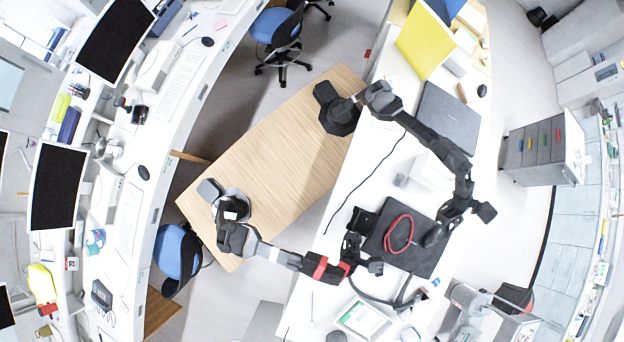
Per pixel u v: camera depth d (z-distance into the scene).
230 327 1.574
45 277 0.502
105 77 0.647
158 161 0.925
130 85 0.921
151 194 0.907
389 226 0.794
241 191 0.948
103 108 0.946
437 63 0.732
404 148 0.857
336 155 0.974
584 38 1.068
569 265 1.131
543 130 1.203
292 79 1.823
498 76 1.923
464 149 0.836
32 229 0.363
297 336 0.763
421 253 0.785
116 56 0.657
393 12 0.935
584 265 0.918
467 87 0.878
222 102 1.788
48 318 0.507
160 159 0.927
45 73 0.867
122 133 0.935
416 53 0.813
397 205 0.803
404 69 0.898
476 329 1.324
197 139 1.748
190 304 1.584
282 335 0.761
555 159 1.013
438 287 0.797
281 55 1.662
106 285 0.829
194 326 1.556
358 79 1.018
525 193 1.775
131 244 0.856
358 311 0.757
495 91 1.894
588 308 0.706
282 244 1.676
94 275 0.830
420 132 0.493
